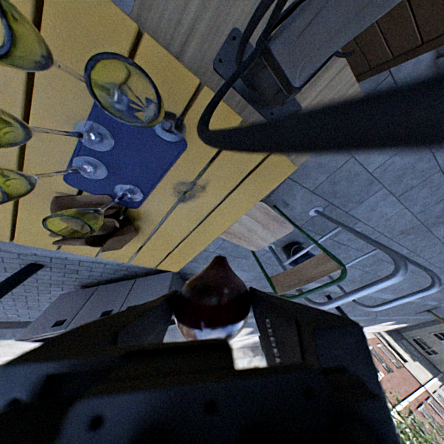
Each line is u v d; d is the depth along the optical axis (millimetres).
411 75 768
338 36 114
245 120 322
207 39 238
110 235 349
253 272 1992
